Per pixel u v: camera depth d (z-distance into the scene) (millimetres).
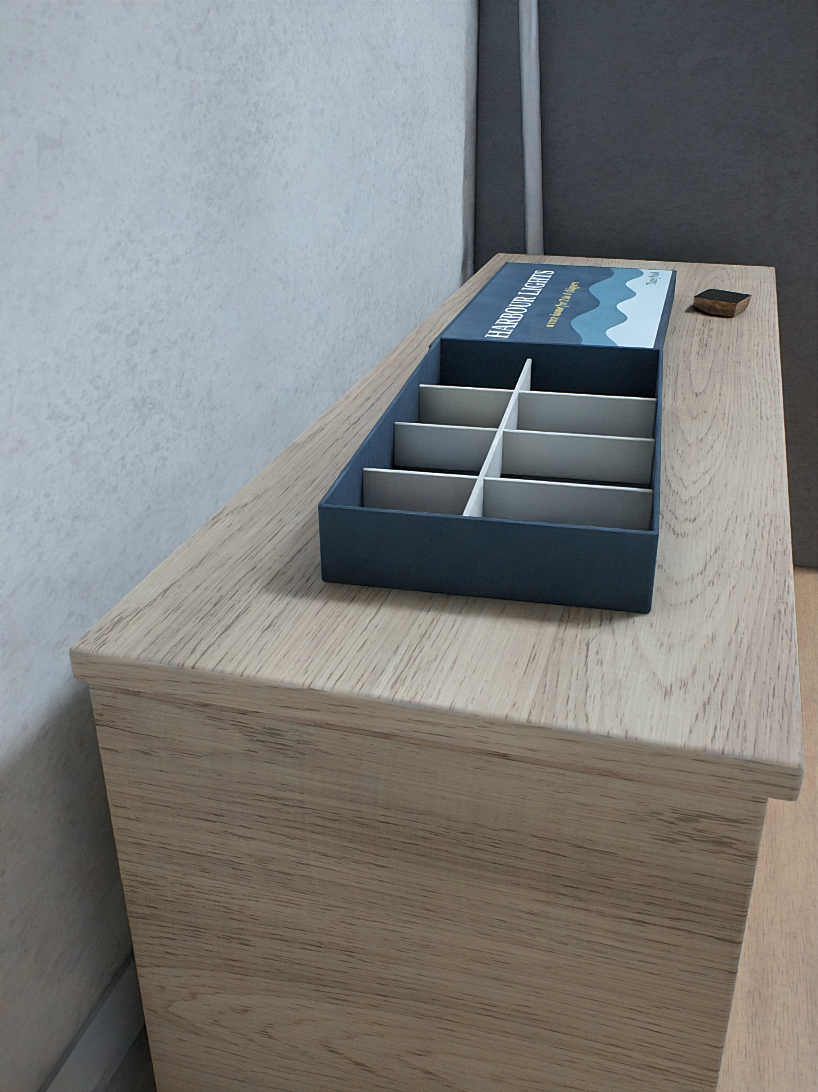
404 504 695
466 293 1277
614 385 905
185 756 589
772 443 827
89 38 603
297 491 749
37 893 655
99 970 741
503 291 1141
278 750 568
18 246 565
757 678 535
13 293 565
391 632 577
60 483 627
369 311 1138
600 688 528
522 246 1542
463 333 992
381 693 525
